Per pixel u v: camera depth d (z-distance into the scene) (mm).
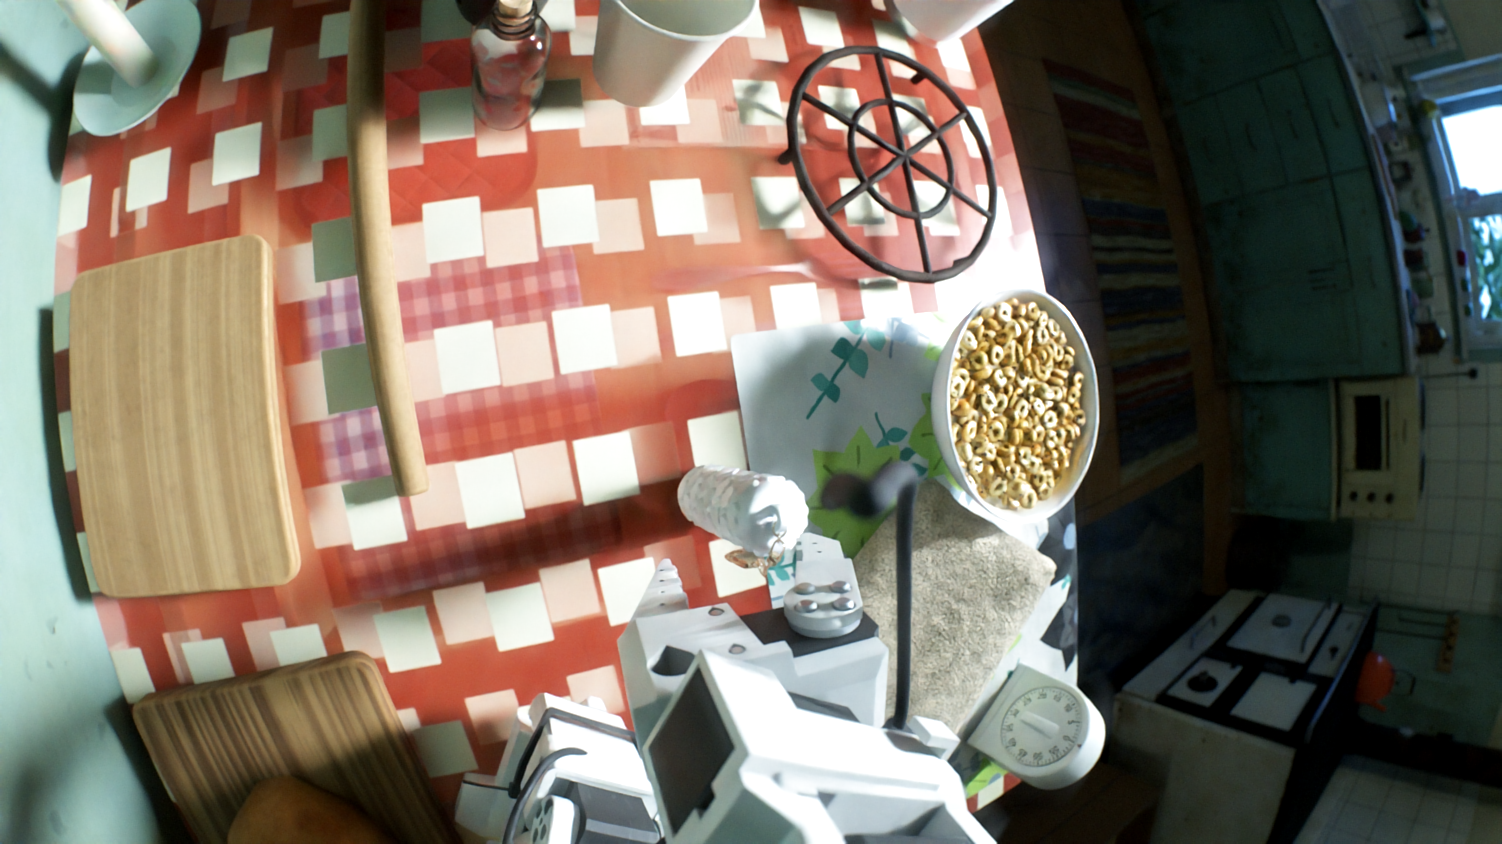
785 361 355
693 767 102
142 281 205
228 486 227
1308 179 1354
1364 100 1131
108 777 168
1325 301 1408
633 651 148
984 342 340
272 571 235
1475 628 989
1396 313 1144
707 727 105
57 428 203
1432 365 1280
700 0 286
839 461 368
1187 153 1839
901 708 129
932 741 115
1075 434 377
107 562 193
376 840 225
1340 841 867
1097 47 1725
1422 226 1171
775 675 137
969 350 338
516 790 217
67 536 199
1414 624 1268
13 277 160
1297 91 1280
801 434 358
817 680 138
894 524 358
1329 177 1274
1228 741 1046
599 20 261
